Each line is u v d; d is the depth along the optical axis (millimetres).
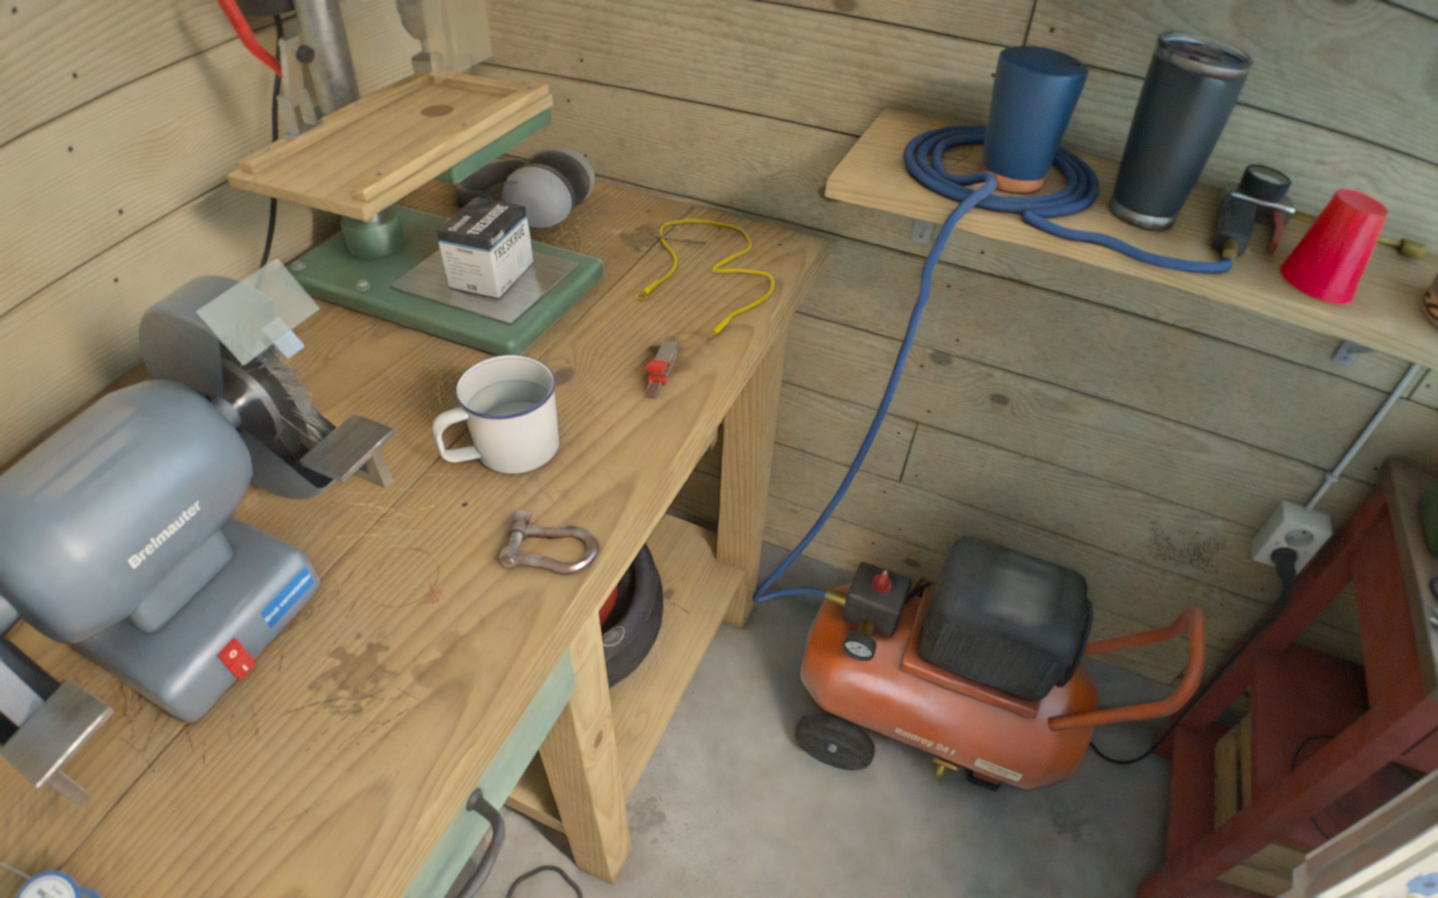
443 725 559
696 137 1097
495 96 818
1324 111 765
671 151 1127
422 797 521
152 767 517
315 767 530
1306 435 1013
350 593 633
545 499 716
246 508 690
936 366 1189
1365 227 648
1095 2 795
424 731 555
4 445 708
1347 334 687
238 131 851
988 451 1256
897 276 1116
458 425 779
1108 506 1230
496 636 613
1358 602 978
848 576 1609
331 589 635
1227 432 1062
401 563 658
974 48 878
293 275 910
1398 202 787
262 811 504
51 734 409
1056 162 854
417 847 513
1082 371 1096
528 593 643
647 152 1144
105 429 479
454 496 713
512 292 893
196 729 541
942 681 1228
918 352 1186
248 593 566
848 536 1527
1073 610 1115
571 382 834
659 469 750
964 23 864
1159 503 1187
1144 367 1053
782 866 1341
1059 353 1092
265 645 585
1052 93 715
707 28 986
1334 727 1124
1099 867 1352
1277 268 735
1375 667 889
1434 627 776
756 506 1395
